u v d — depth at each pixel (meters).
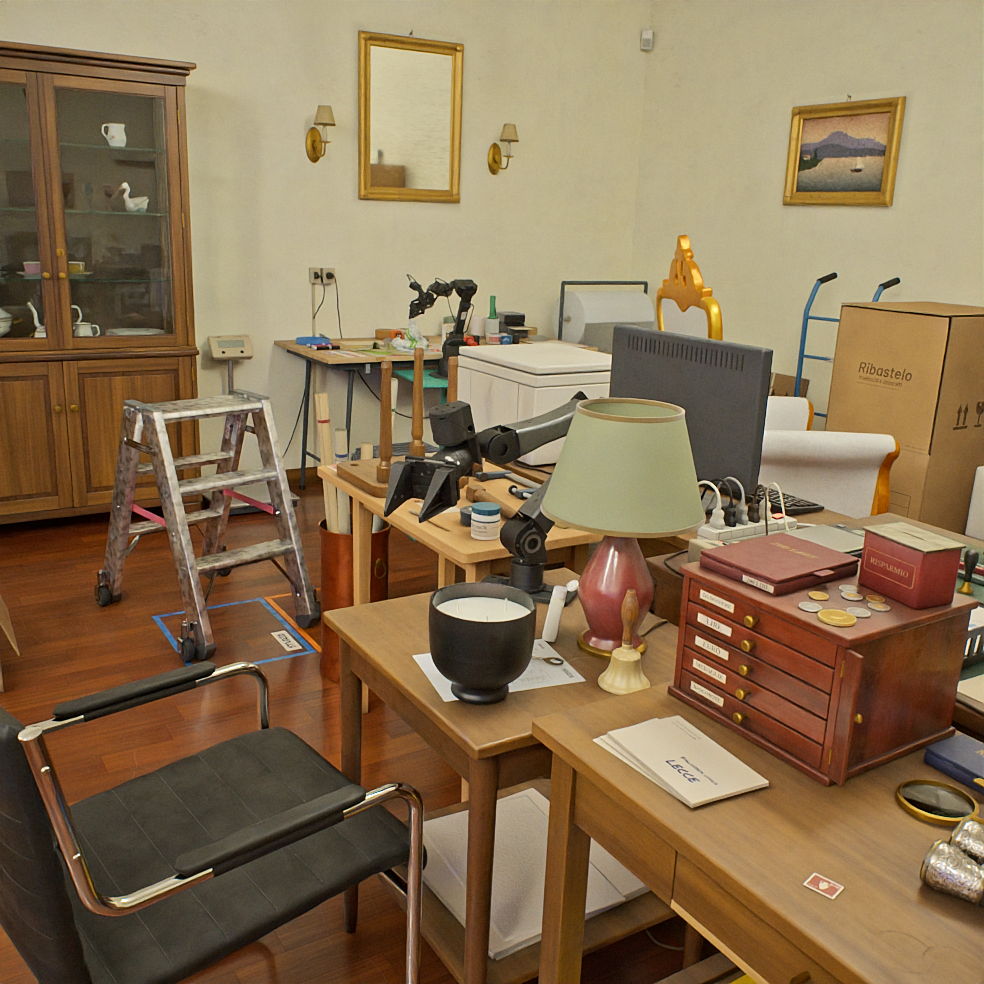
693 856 1.062
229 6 4.434
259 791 1.611
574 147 5.569
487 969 1.510
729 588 1.277
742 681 1.285
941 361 3.646
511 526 1.875
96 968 1.269
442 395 4.491
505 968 1.589
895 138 4.341
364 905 2.041
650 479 1.508
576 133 5.553
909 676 1.227
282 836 1.283
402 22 4.869
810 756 1.202
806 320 4.576
